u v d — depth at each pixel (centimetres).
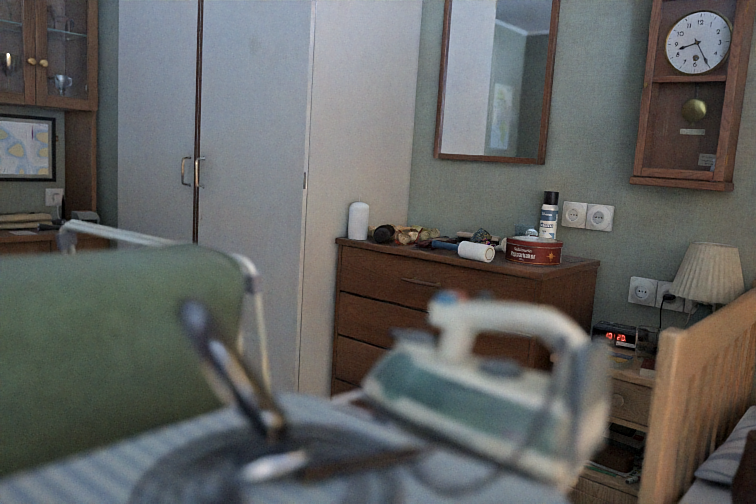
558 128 223.3
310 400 72.5
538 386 63.2
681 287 181.4
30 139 306.4
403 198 263.1
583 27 215.0
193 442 59.1
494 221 241.8
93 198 305.8
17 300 61.5
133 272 72.3
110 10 291.4
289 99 220.1
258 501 51.0
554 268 191.7
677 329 116.4
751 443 116.4
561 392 60.7
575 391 58.0
